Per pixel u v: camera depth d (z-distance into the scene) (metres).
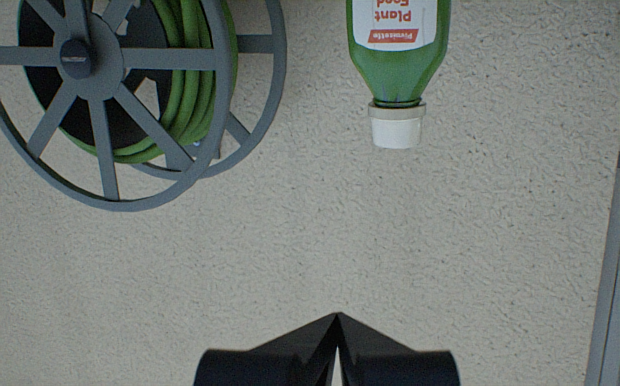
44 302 1.237
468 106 0.777
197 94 0.742
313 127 0.871
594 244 0.777
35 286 1.231
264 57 0.862
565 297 0.815
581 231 0.777
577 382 0.851
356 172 0.870
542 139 0.757
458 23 0.747
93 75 0.724
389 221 0.877
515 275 0.832
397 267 0.898
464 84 0.770
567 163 0.755
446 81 0.777
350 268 0.929
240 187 0.955
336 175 0.884
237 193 0.961
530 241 0.807
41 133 0.801
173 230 1.039
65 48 0.711
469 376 0.915
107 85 0.731
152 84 0.951
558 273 0.808
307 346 0.164
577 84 0.720
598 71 0.706
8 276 1.253
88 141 0.791
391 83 0.611
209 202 0.989
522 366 0.875
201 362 0.134
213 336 1.089
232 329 1.065
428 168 0.827
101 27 0.705
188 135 0.773
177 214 1.023
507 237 0.818
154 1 0.677
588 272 0.792
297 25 0.827
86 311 1.197
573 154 0.749
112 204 0.791
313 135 0.875
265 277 0.998
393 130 0.626
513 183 0.789
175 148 0.726
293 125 0.882
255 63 0.871
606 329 1.013
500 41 0.736
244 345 1.068
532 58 0.729
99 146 0.770
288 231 0.949
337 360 1.000
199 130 0.798
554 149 0.755
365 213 0.887
